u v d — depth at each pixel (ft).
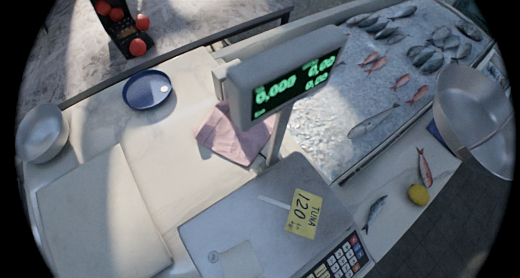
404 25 3.736
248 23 3.265
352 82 2.850
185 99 2.398
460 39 3.448
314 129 2.445
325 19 3.661
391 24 3.715
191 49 3.048
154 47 2.828
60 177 1.835
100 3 2.425
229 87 0.779
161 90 2.405
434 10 4.218
